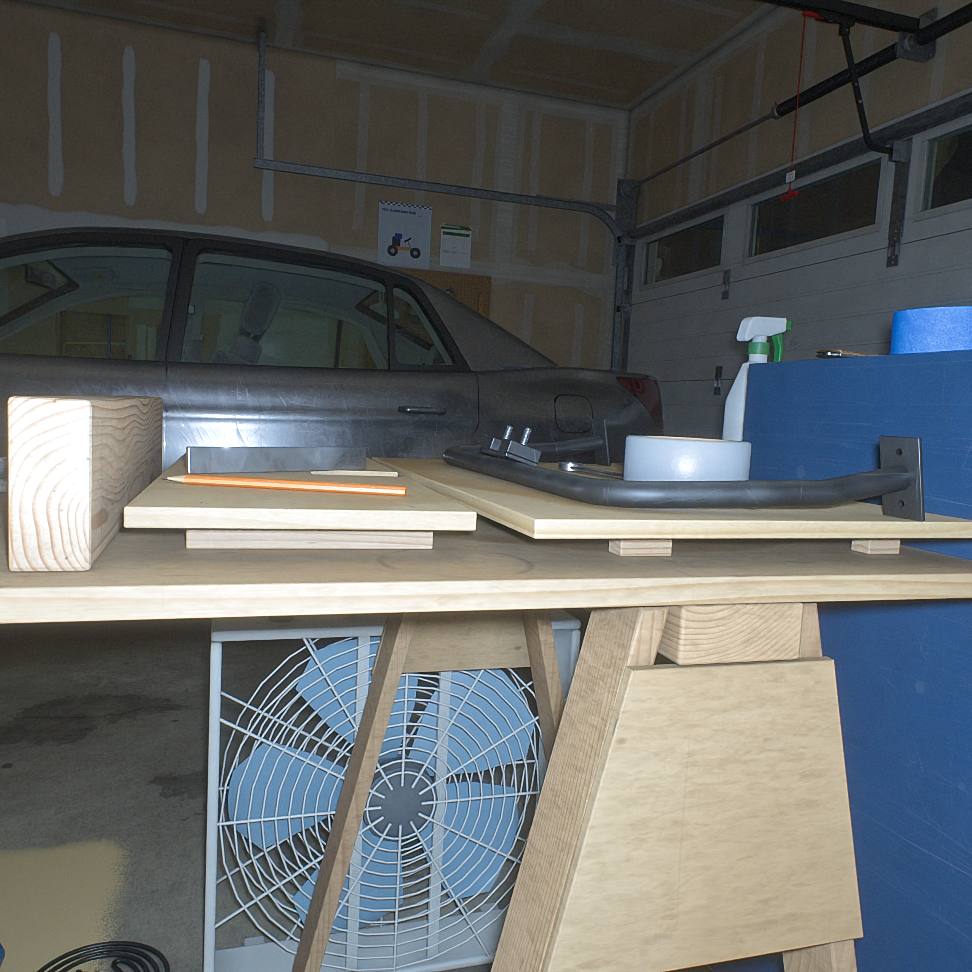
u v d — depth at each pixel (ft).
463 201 18.558
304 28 16.073
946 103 10.502
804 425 3.132
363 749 3.364
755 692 1.724
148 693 7.617
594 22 15.213
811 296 13.085
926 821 2.565
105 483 1.566
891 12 10.971
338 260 9.692
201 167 16.865
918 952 2.587
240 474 2.227
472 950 4.091
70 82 16.012
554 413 9.952
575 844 1.673
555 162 19.104
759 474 3.388
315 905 3.456
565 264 19.447
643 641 1.666
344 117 17.596
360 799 3.347
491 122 18.555
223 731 6.840
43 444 1.362
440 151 18.283
